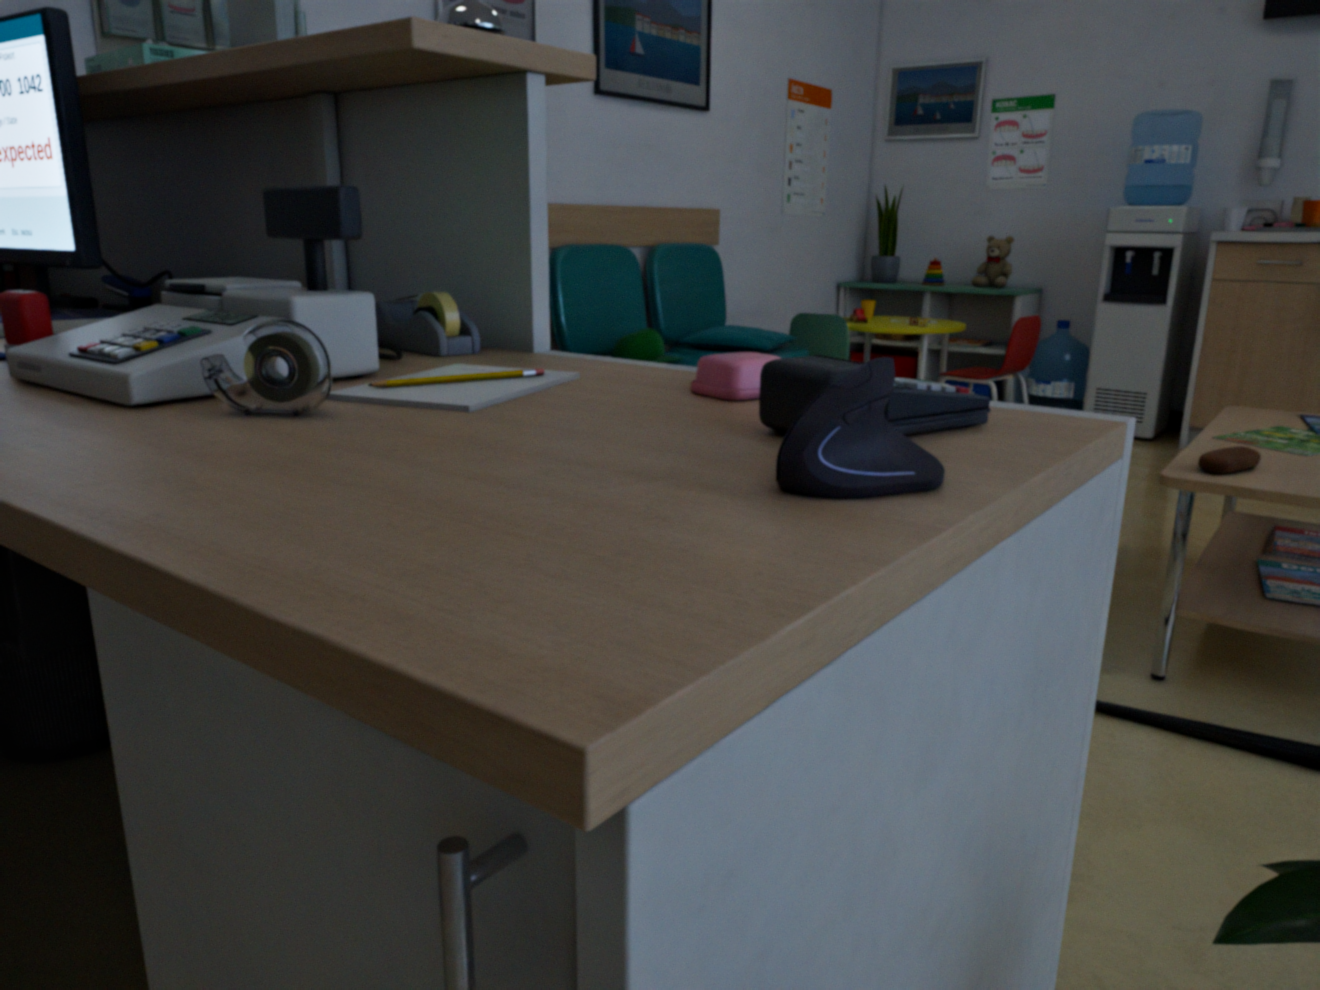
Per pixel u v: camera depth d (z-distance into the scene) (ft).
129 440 2.310
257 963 1.894
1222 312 13.131
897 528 1.698
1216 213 14.233
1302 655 7.136
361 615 1.299
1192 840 4.959
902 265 17.255
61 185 4.353
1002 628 2.048
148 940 2.225
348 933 1.648
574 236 11.568
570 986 1.307
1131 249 14.200
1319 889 1.929
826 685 1.399
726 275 14.291
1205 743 5.898
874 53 16.652
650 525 1.700
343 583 1.413
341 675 1.222
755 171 14.424
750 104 14.033
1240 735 5.802
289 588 1.391
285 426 2.486
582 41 11.201
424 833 1.444
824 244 16.416
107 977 3.988
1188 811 5.206
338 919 1.659
